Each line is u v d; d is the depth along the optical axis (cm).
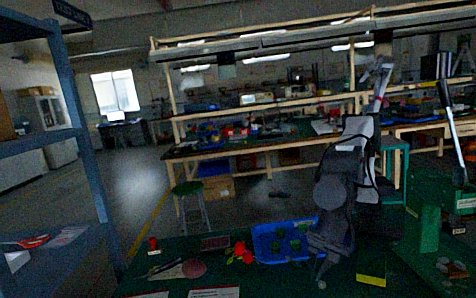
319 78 831.1
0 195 463.3
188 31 417.6
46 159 614.6
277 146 263.1
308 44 353.4
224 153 263.9
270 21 415.7
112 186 432.7
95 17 596.4
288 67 821.7
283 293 69.1
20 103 582.4
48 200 406.4
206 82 828.6
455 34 806.2
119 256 103.9
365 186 79.6
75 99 88.7
